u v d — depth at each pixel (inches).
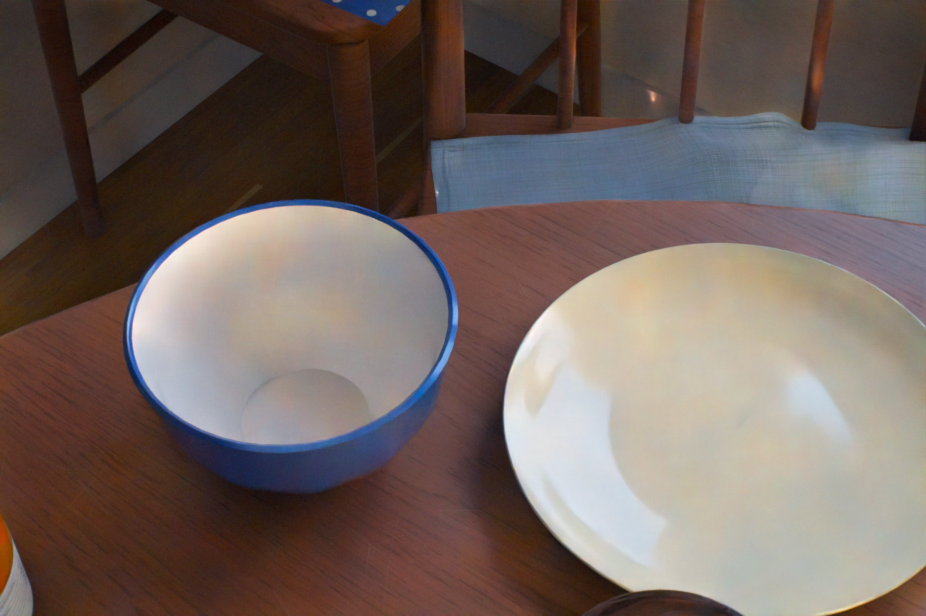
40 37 64.95
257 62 80.84
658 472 27.67
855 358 29.05
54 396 29.32
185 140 77.24
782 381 28.89
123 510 27.68
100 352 29.98
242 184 75.22
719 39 70.60
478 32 79.71
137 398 29.26
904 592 26.32
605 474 27.60
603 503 27.14
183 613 26.35
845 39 66.29
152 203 74.53
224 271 28.46
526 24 77.73
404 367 28.28
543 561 26.85
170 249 27.49
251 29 57.14
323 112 78.33
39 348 30.07
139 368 25.94
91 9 70.51
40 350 30.04
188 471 28.18
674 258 30.24
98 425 28.88
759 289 30.03
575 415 28.36
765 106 71.32
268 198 74.59
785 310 29.78
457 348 29.86
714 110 73.42
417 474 28.04
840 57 67.03
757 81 70.71
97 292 71.02
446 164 49.52
